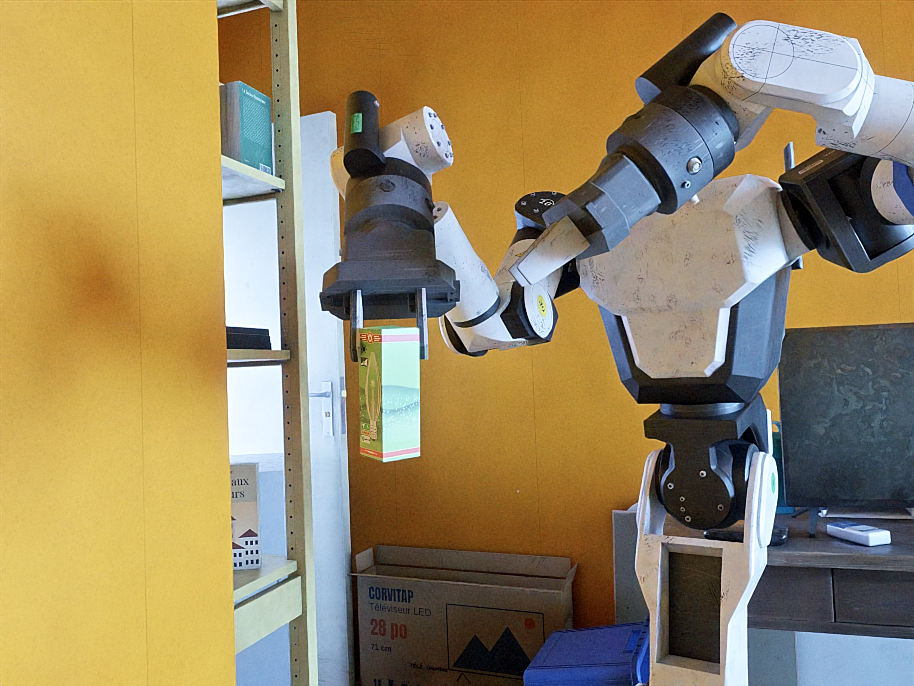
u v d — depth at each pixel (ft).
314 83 9.029
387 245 2.151
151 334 3.216
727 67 1.922
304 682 4.771
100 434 2.924
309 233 8.421
